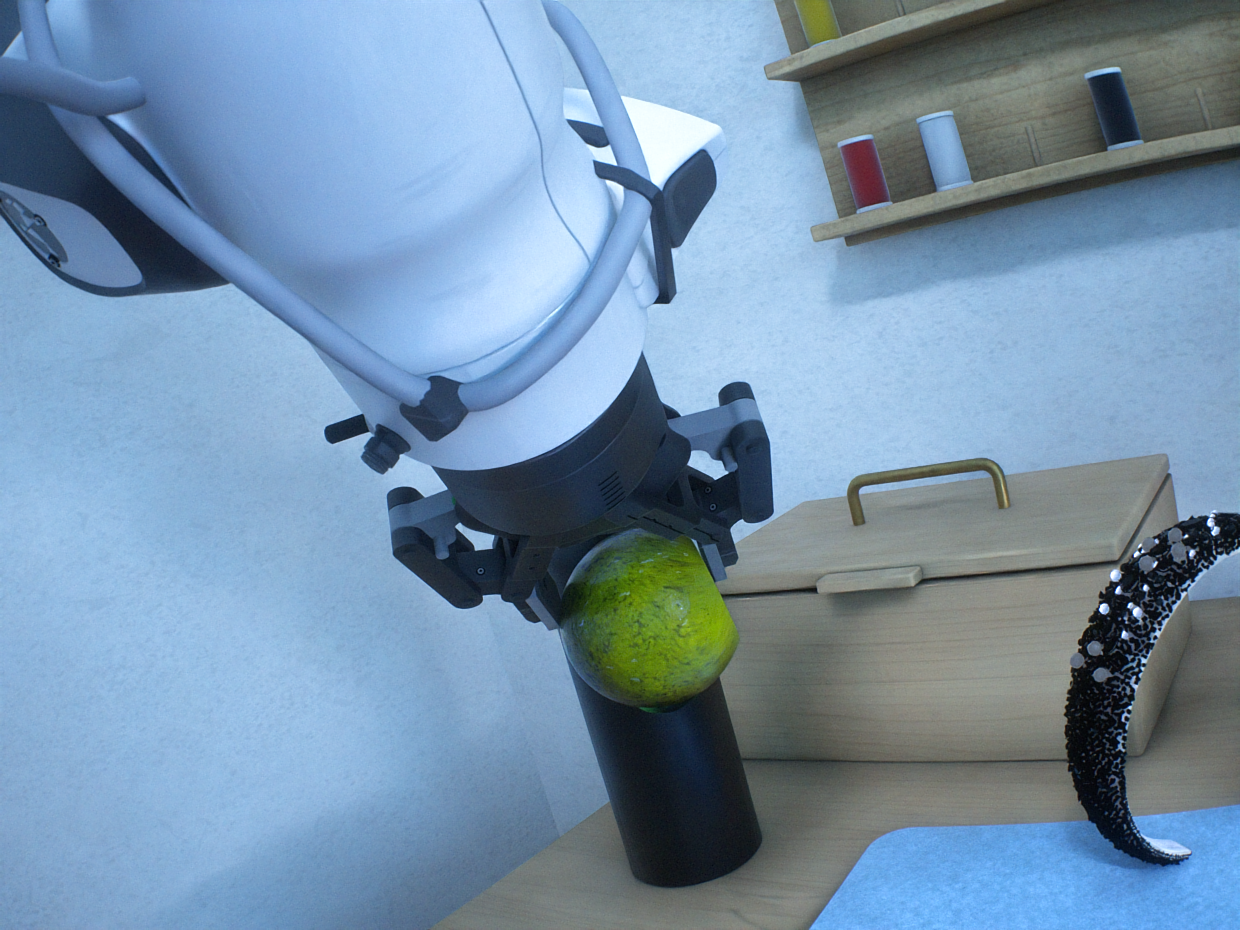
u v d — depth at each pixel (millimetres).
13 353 816
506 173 217
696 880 534
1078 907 404
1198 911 361
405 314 238
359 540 1085
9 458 807
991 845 481
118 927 812
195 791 905
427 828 1099
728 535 417
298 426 1044
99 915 800
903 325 807
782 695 647
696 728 528
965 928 420
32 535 818
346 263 218
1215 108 596
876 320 820
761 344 890
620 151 261
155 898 850
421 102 191
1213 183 626
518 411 271
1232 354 652
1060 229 709
